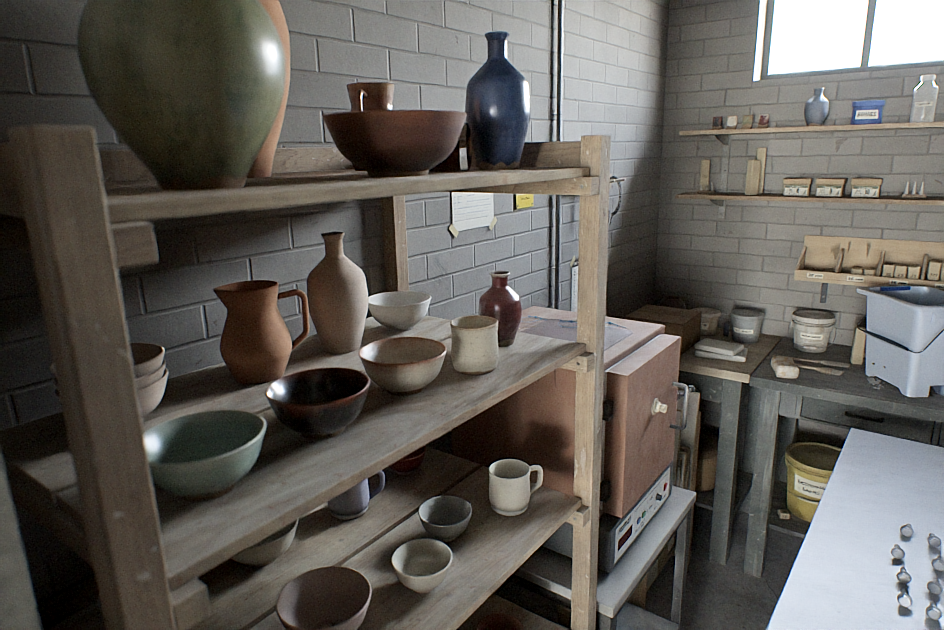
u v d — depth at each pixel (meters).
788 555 2.777
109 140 1.051
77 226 0.485
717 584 2.604
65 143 0.471
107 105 0.631
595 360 1.305
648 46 2.789
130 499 0.546
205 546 0.654
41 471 0.819
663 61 2.951
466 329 1.105
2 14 0.913
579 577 1.450
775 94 2.738
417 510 1.373
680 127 3.007
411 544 1.156
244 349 1.079
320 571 1.064
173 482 0.693
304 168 1.349
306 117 1.365
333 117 0.890
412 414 0.971
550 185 1.240
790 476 2.682
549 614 2.181
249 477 0.792
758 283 2.946
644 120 2.860
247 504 0.731
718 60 2.846
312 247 1.425
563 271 2.418
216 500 0.741
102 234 0.500
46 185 0.464
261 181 0.879
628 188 2.815
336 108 1.428
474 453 1.788
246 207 0.623
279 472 0.803
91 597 1.102
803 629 1.205
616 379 1.511
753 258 2.936
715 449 2.915
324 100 1.398
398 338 1.127
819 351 2.680
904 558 1.404
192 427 0.809
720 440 2.612
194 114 0.629
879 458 1.849
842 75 2.579
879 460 1.838
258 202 0.633
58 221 0.474
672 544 2.685
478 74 1.128
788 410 2.428
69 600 1.073
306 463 0.824
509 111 1.116
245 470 0.740
